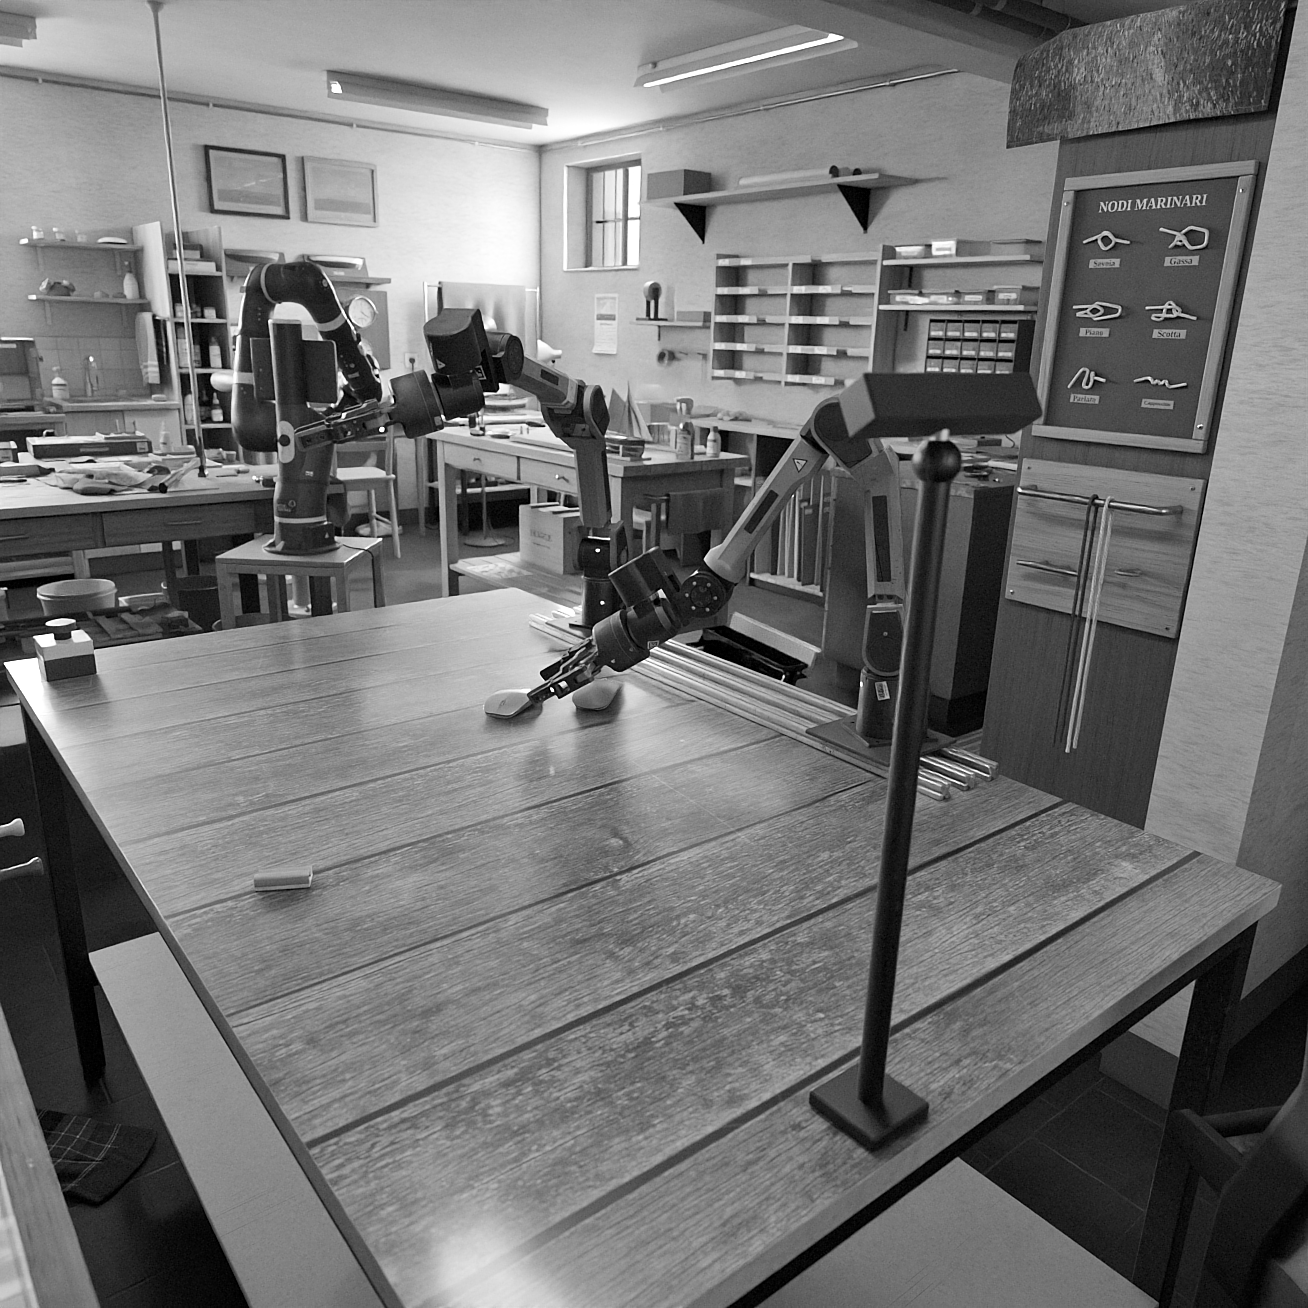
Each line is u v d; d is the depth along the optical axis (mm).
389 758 1307
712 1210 649
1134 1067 1867
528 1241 624
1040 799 1240
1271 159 1460
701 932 948
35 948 2208
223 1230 1264
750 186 5133
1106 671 1835
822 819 1175
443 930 941
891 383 560
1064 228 1742
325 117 5940
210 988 851
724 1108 735
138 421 5248
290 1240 1253
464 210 6594
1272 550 1545
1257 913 1036
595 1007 840
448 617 1938
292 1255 1233
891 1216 1310
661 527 5993
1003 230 4381
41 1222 584
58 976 2117
